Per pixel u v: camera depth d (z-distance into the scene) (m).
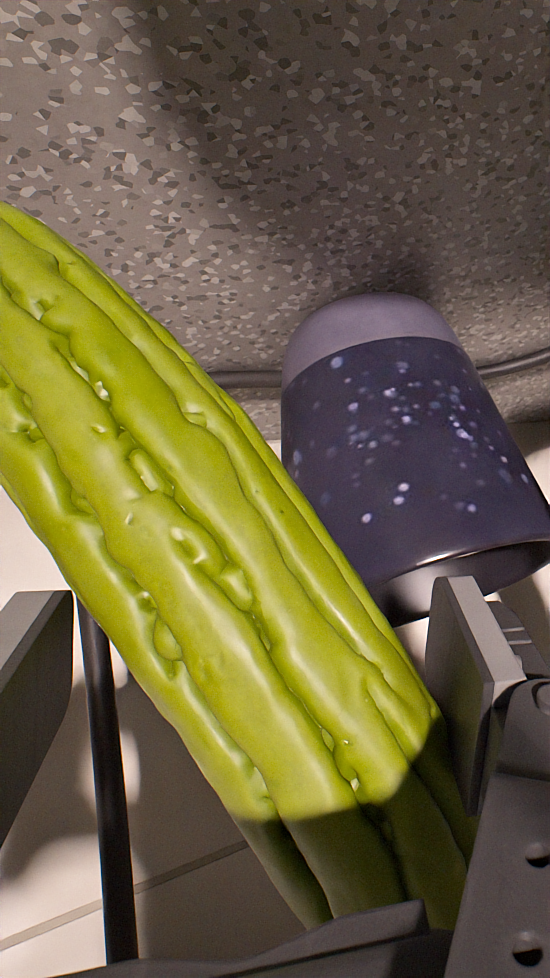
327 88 0.158
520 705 0.091
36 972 0.191
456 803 0.106
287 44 0.145
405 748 0.107
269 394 0.270
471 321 0.273
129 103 0.145
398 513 0.182
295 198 0.184
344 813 0.099
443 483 0.189
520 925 0.055
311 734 0.100
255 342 0.236
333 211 0.193
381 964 0.057
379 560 0.176
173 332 0.217
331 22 0.144
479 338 0.287
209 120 0.155
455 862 0.102
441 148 0.186
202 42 0.139
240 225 0.186
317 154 0.173
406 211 0.203
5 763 0.085
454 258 0.232
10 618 0.097
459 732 0.107
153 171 0.162
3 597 0.228
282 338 0.239
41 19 0.125
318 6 0.140
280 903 0.226
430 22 0.152
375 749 0.102
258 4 0.136
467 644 0.106
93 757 0.178
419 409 0.202
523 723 0.088
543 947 0.054
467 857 0.106
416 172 0.191
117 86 0.141
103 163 0.155
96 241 0.174
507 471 0.204
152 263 0.188
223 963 0.056
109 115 0.146
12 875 0.198
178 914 0.212
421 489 0.186
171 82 0.144
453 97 0.172
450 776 0.108
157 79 0.142
